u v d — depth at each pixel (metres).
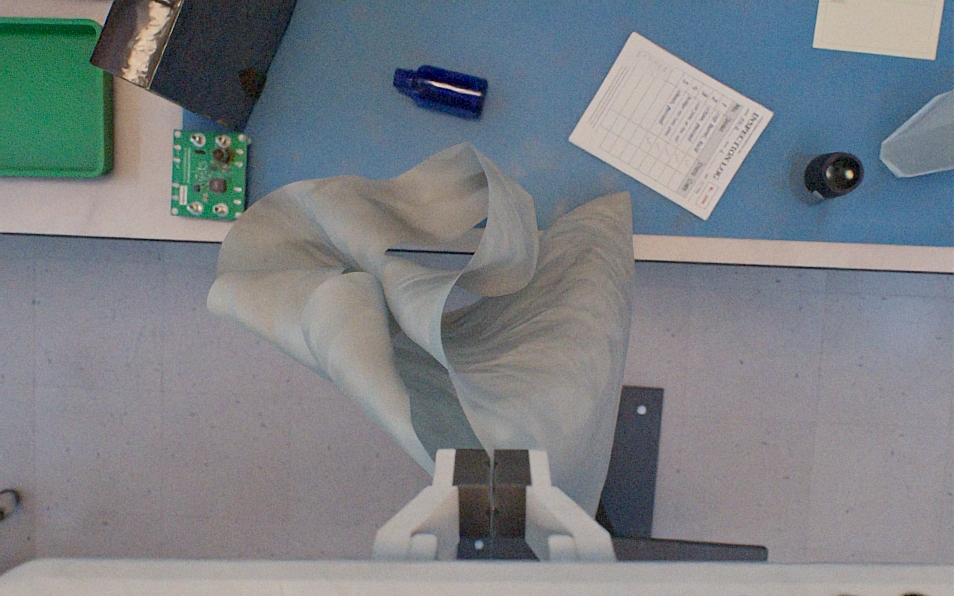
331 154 0.517
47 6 0.518
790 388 1.333
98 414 1.375
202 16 0.395
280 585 0.107
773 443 1.341
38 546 1.397
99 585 0.108
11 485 1.390
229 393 1.365
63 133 0.521
